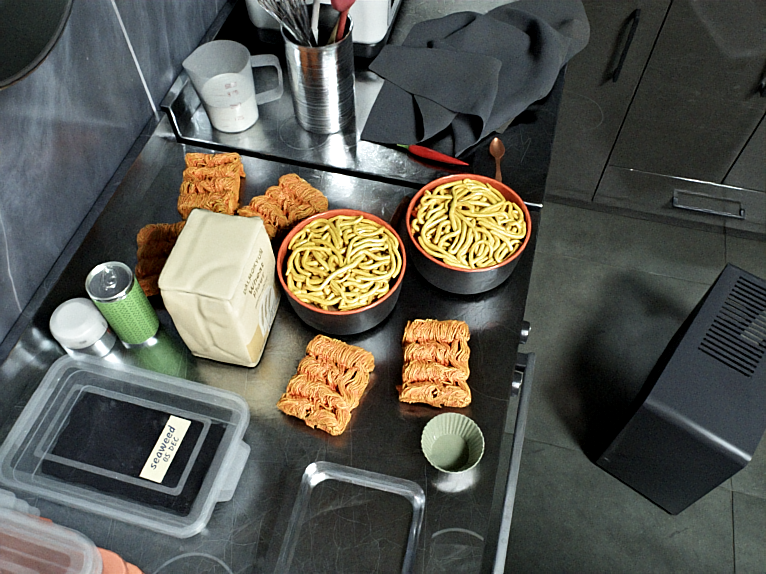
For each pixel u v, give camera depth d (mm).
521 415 1014
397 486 726
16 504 726
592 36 1522
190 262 708
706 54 1488
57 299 823
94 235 869
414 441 759
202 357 822
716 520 1552
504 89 1068
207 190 941
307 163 1007
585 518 1556
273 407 784
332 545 697
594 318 1856
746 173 1725
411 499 721
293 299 787
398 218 931
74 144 823
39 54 540
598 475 1612
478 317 850
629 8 1447
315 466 729
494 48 1142
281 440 762
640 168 1801
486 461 746
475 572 682
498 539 918
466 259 824
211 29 1087
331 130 1030
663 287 1910
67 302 797
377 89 1093
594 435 1668
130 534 707
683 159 1739
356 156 1009
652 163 1776
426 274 852
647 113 1653
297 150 1018
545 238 2013
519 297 866
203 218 744
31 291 803
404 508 717
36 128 753
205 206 922
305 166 1014
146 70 942
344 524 708
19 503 726
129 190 927
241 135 1037
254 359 799
